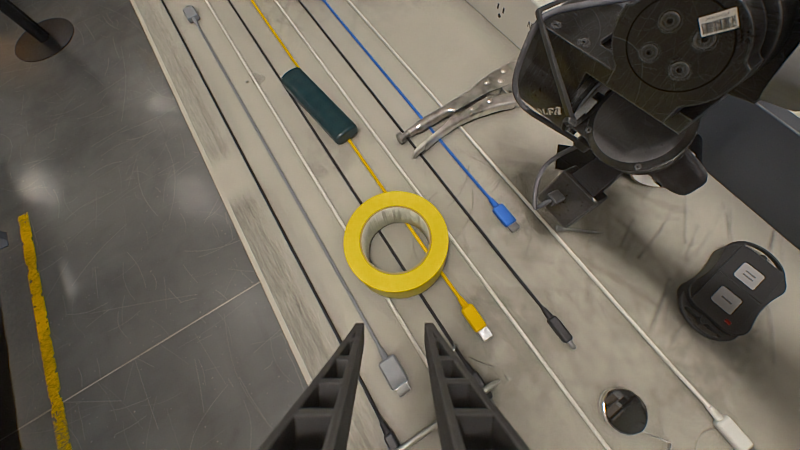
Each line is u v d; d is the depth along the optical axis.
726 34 0.129
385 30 0.563
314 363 0.381
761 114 0.343
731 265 0.362
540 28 0.204
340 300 0.405
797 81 0.126
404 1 0.585
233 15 0.610
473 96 0.477
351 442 0.350
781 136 0.339
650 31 0.150
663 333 0.362
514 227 0.412
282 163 0.484
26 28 1.864
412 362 0.373
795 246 0.382
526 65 0.235
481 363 0.366
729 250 0.369
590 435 0.334
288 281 0.419
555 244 0.407
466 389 0.100
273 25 0.591
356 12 0.585
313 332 0.394
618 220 0.411
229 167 0.489
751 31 0.122
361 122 0.498
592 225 0.412
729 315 0.345
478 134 0.473
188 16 0.603
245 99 0.534
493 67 0.515
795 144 0.333
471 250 0.413
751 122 0.354
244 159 0.487
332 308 0.402
